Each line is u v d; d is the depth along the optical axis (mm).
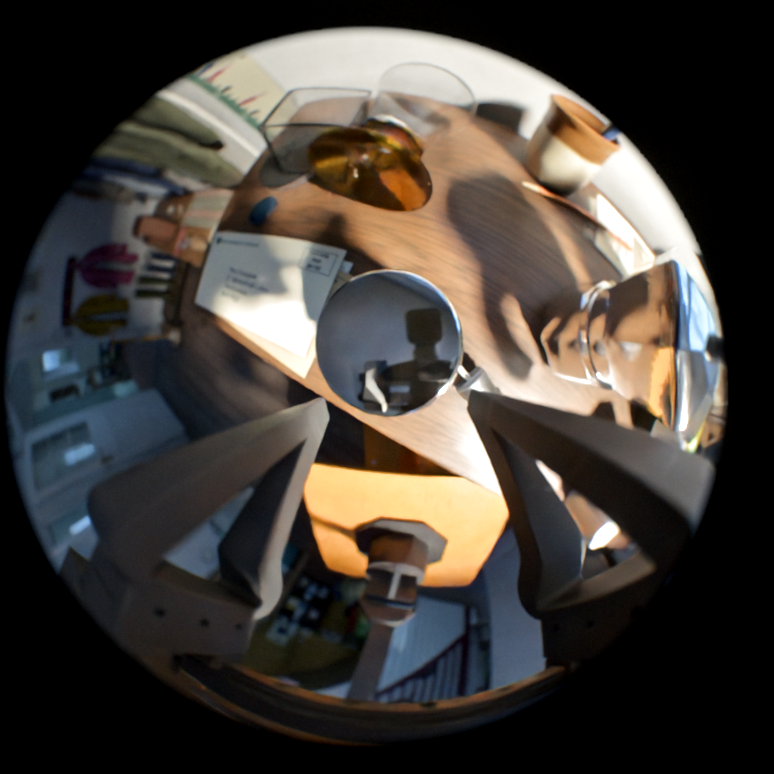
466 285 147
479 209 124
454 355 93
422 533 338
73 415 643
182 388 1538
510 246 126
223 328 223
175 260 1119
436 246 145
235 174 312
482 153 99
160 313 1396
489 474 177
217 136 146
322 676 544
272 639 867
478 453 175
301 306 183
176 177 353
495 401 52
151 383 1810
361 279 96
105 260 527
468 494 304
